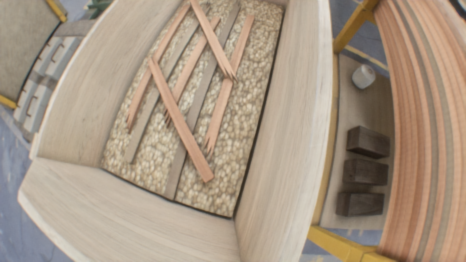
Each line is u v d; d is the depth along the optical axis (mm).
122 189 420
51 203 146
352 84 778
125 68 559
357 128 635
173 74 627
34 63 949
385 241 273
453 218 120
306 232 125
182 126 537
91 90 423
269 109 482
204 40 653
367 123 724
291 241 122
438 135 217
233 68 622
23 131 667
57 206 151
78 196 225
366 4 503
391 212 298
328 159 688
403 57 357
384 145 605
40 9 728
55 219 123
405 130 331
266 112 533
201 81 602
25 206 103
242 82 629
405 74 349
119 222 223
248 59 658
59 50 747
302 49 255
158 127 571
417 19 275
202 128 578
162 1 606
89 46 357
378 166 579
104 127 528
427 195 208
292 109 236
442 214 151
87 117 432
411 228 216
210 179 499
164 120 578
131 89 604
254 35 695
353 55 1059
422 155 255
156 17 620
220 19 701
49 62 778
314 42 196
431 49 241
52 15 909
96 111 469
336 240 403
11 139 735
